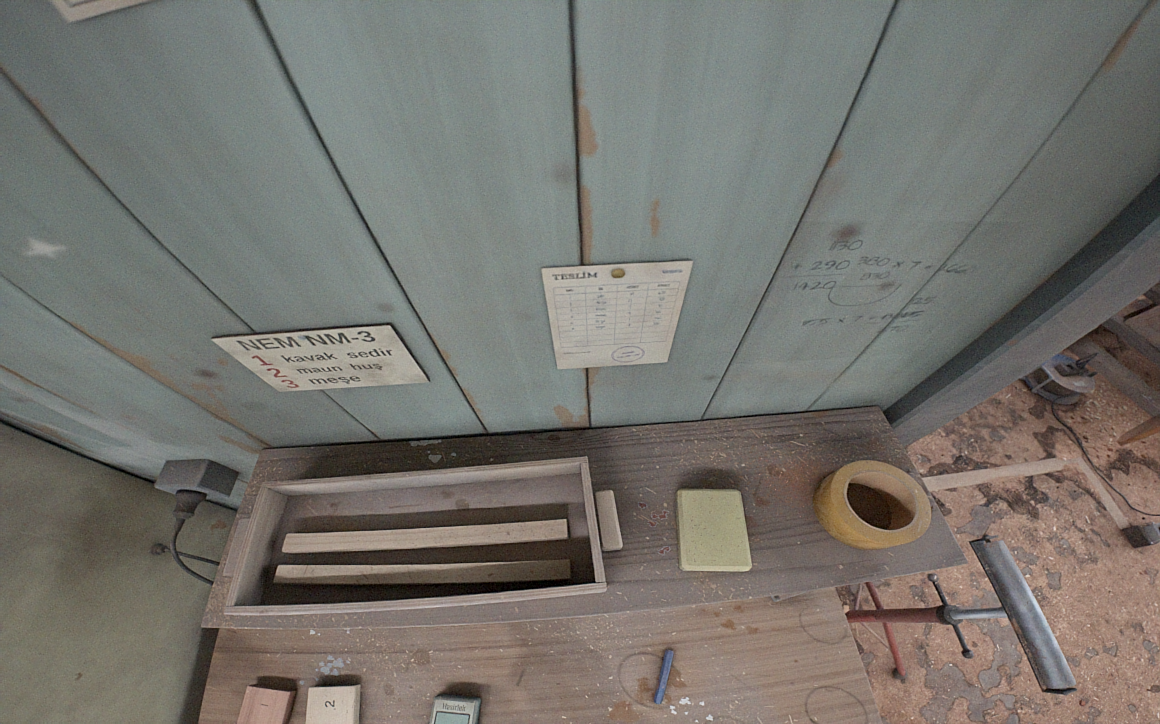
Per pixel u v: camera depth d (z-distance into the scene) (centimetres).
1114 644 118.5
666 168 23.5
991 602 132.9
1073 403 190.4
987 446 175.6
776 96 20.1
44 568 42.3
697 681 60.7
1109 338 221.7
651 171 23.6
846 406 56.9
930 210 27.3
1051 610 129.0
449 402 45.9
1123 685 109.3
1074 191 26.0
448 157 21.7
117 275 25.6
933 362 47.6
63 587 44.0
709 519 44.4
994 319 40.4
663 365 42.8
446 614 40.2
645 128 21.2
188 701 57.0
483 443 53.4
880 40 17.9
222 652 61.3
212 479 55.0
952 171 24.5
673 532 45.9
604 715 57.7
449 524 45.6
